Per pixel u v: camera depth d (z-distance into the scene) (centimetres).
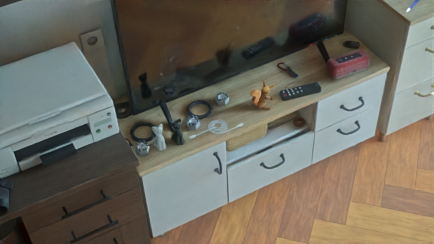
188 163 245.0
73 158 209.6
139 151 238.7
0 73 213.7
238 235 276.3
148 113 255.6
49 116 199.6
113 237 229.2
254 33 249.7
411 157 303.6
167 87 245.0
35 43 230.1
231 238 275.3
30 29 225.5
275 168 276.6
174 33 229.8
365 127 291.6
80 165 207.4
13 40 225.0
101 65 251.1
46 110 200.8
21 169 204.3
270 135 270.8
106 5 234.7
